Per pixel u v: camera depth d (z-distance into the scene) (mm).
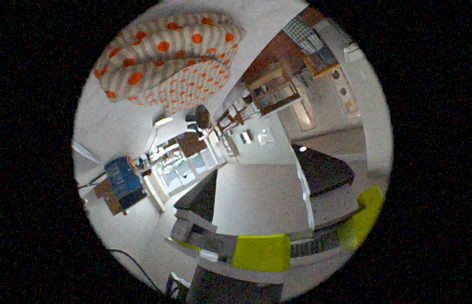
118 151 140
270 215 1741
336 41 525
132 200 152
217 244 50
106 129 73
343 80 2534
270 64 1735
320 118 3002
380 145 557
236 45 74
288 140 2934
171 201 5268
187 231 65
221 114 4168
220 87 132
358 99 723
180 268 1017
